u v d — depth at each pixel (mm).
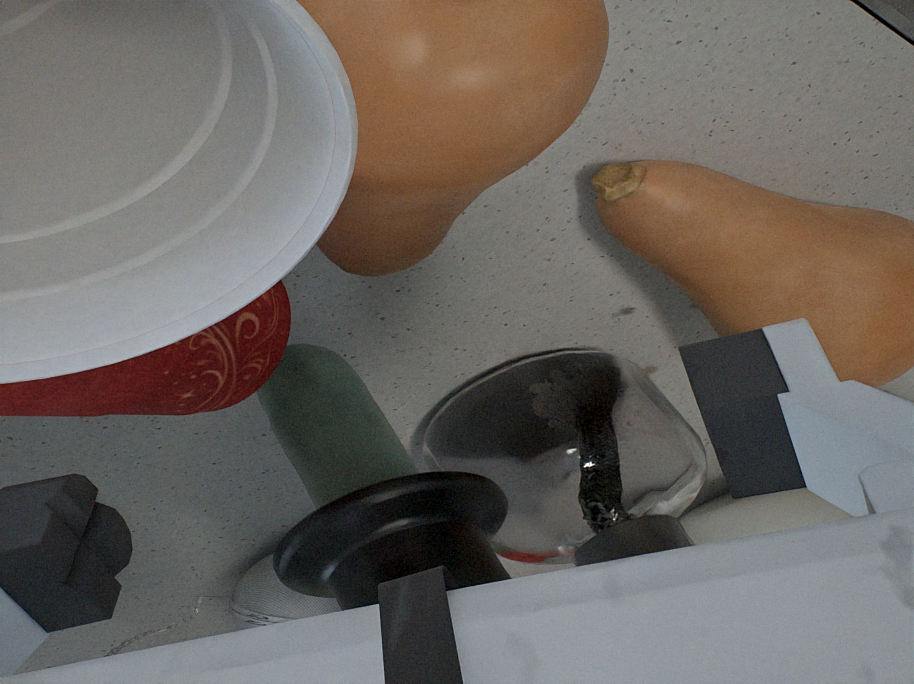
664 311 416
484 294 373
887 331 352
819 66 341
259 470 410
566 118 233
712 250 335
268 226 175
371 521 296
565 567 566
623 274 389
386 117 219
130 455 378
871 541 104
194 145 184
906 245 354
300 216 171
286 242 173
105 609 161
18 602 159
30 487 163
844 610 99
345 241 286
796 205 348
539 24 219
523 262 366
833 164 380
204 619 484
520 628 106
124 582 439
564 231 361
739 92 338
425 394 407
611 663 101
